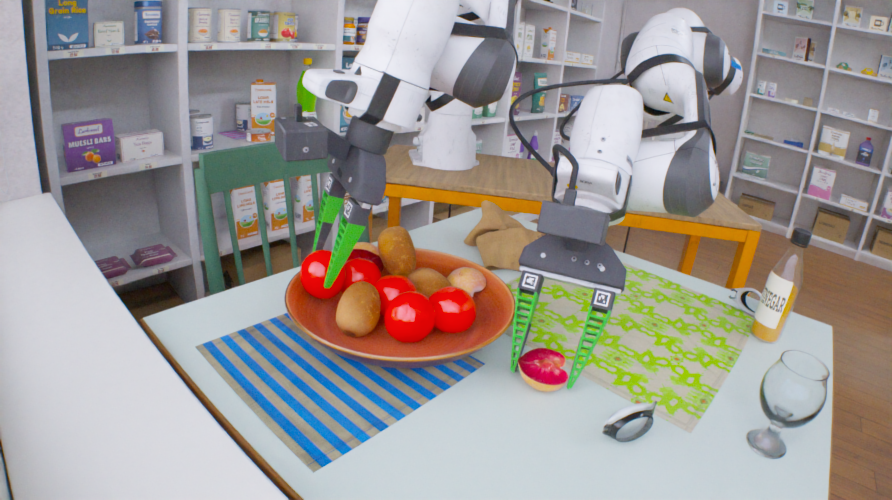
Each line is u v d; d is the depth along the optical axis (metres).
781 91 3.533
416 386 0.512
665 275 0.832
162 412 0.394
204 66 1.649
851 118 2.982
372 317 0.555
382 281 0.600
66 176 1.149
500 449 0.435
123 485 0.311
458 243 0.897
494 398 0.504
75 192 1.415
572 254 0.546
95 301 0.544
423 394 0.501
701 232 1.093
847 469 1.251
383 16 0.483
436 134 1.249
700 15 3.834
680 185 0.569
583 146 0.570
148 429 0.371
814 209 3.554
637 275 0.822
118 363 0.444
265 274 1.829
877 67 2.961
